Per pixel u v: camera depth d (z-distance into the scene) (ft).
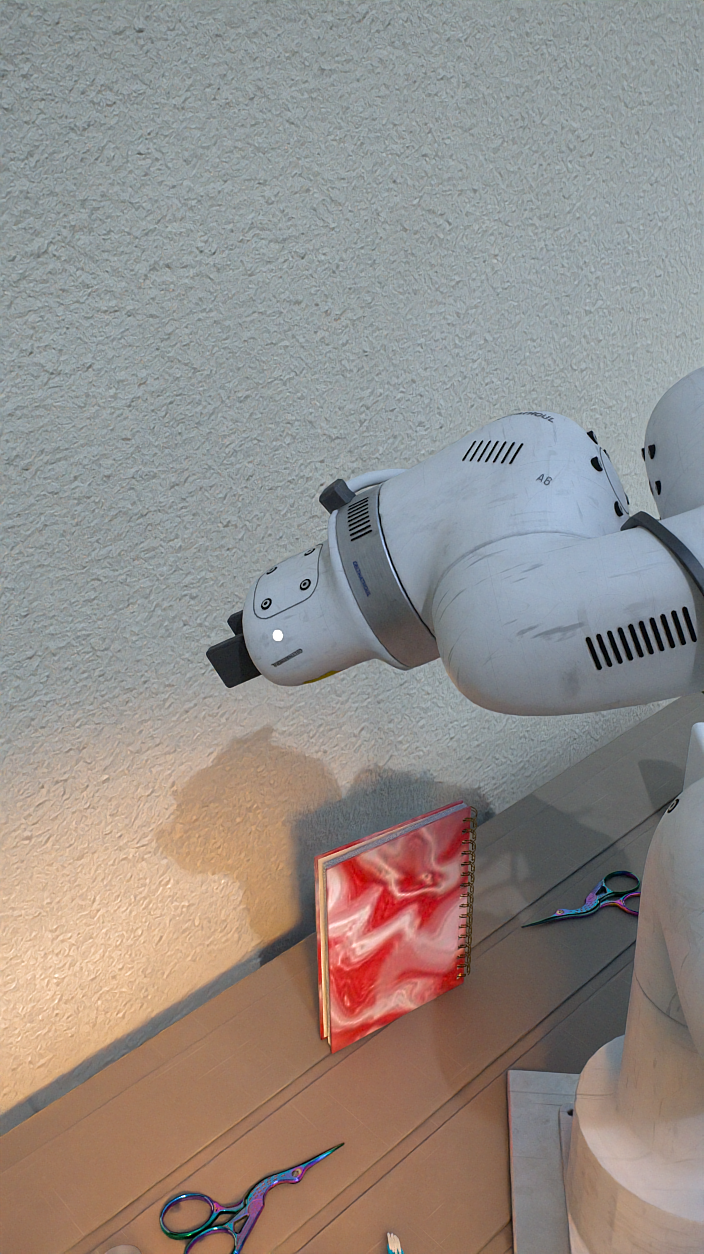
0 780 2.234
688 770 3.201
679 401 1.408
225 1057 2.463
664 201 3.141
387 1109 2.338
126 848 2.529
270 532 2.518
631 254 3.115
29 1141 2.292
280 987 2.644
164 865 2.630
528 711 1.369
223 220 2.168
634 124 2.939
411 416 2.714
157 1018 2.789
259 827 2.820
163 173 2.049
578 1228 2.034
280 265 2.297
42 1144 2.285
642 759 3.480
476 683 1.339
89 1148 2.265
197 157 2.086
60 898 2.442
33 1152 2.259
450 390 2.781
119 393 2.133
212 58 2.043
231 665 1.619
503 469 1.395
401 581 1.444
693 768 3.147
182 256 2.131
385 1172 2.217
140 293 2.095
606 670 1.305
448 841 2.422
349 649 1.508
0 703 2.175
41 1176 2.211
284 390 2.411
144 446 2.211
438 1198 2.158
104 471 2.166
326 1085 2.393
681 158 3.130
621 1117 1.960
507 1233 2.103
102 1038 2.676
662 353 3.387
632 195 3.031
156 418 2.209
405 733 3.116
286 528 2.548
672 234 3.220
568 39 2.665
